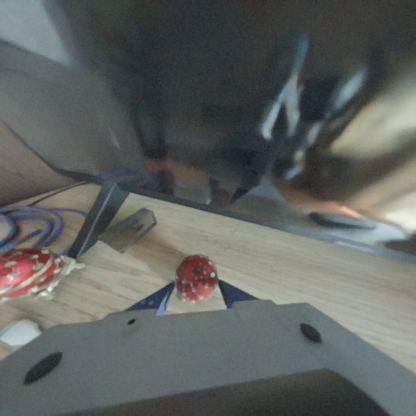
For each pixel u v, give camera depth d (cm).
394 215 9.0
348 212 9.8
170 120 8.0
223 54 5.4
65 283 11.3
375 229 10.4
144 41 5.7
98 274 12.3
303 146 7.2
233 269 14.8
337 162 7.4
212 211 14.4
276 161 8.2
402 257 12.2
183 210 23.2
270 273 15.1
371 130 6.0
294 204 10.6
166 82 6.6
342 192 8.7
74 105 8.9
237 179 10.1
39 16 5.9
